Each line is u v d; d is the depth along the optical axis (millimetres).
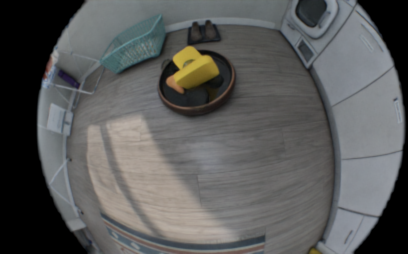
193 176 491
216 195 470
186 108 480
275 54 700
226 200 463
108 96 604
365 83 179
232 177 493
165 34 720
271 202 456
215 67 430
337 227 205
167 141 530
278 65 668
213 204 457
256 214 440
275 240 377
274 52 706
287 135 545
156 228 393
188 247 364
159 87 509
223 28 780
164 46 716
